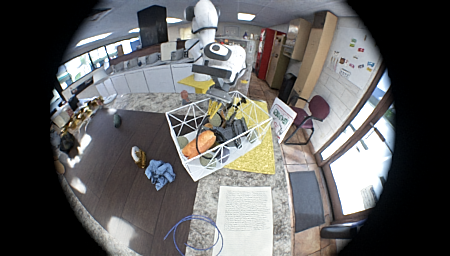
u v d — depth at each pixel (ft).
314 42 3.414
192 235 0.737
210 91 1.331
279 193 1.112
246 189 1.179
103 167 1.043
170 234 0.697
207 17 1.064
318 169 4.023
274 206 0.994
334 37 2.434
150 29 4.731
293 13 4.022
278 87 9.743
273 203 1.024
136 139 1.575
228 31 14.595
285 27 7.170
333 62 2.973
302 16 3.865
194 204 1.014
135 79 5.642
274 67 8.675
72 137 1.117
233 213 0.961
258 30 13.548
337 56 2.635
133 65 5.993
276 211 0.943
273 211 0.948
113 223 0.543
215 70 0.884
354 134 2.211
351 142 2.410
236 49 1.198
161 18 4.693
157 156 1.410
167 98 2.545
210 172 1.302
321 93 4.269
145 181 1.105
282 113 4.462
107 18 2.287
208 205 1.022
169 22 10.214
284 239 0.657
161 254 0.487
